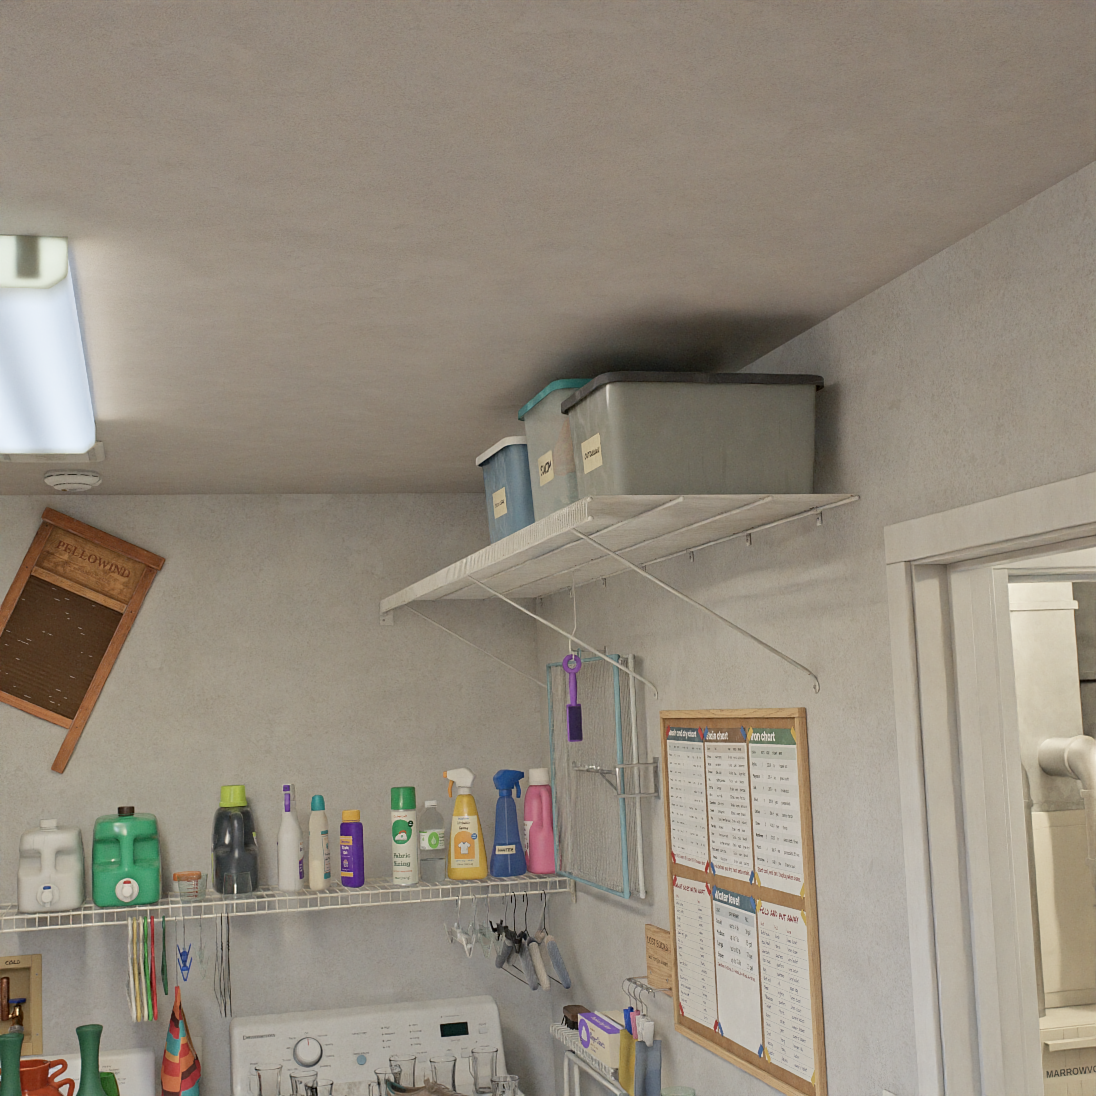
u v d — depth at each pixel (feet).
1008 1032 7.165
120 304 7.321
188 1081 11.753
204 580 13.536
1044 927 13.167
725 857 9.617
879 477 7.616
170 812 13.258
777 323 8.229
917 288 7.218
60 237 6.266
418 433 11.056
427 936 13.699
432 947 13.699
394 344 8.345
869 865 7.782
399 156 5.520
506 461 9.676
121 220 6.097
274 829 13.463
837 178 5.950
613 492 7.709
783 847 8.743
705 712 9.865
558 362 8.949
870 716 7.747
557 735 13.591
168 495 13.535
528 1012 13.854
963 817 7.218
